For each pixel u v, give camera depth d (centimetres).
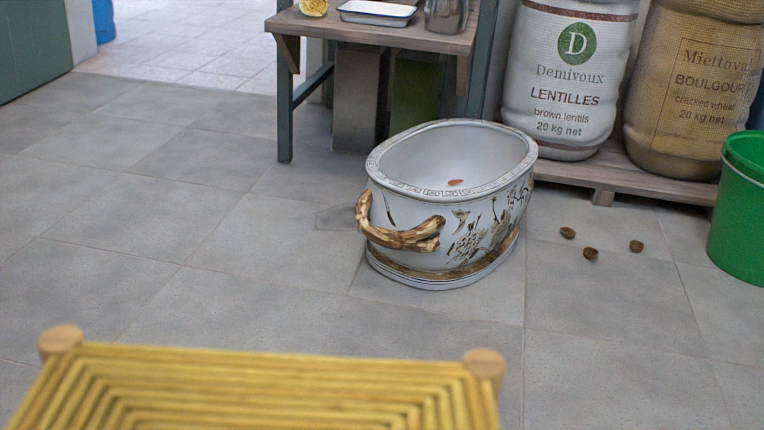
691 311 109.4
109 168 141.1
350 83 149.5
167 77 201.6
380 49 150.4
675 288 115.3
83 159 144.2
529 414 85.3
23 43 174.4
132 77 199.4
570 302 109.1
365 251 117.7
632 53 165.9
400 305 104.9
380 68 147.2
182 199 130.9
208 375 41.6
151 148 152.2
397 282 110.6
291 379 41.9
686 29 128.0
